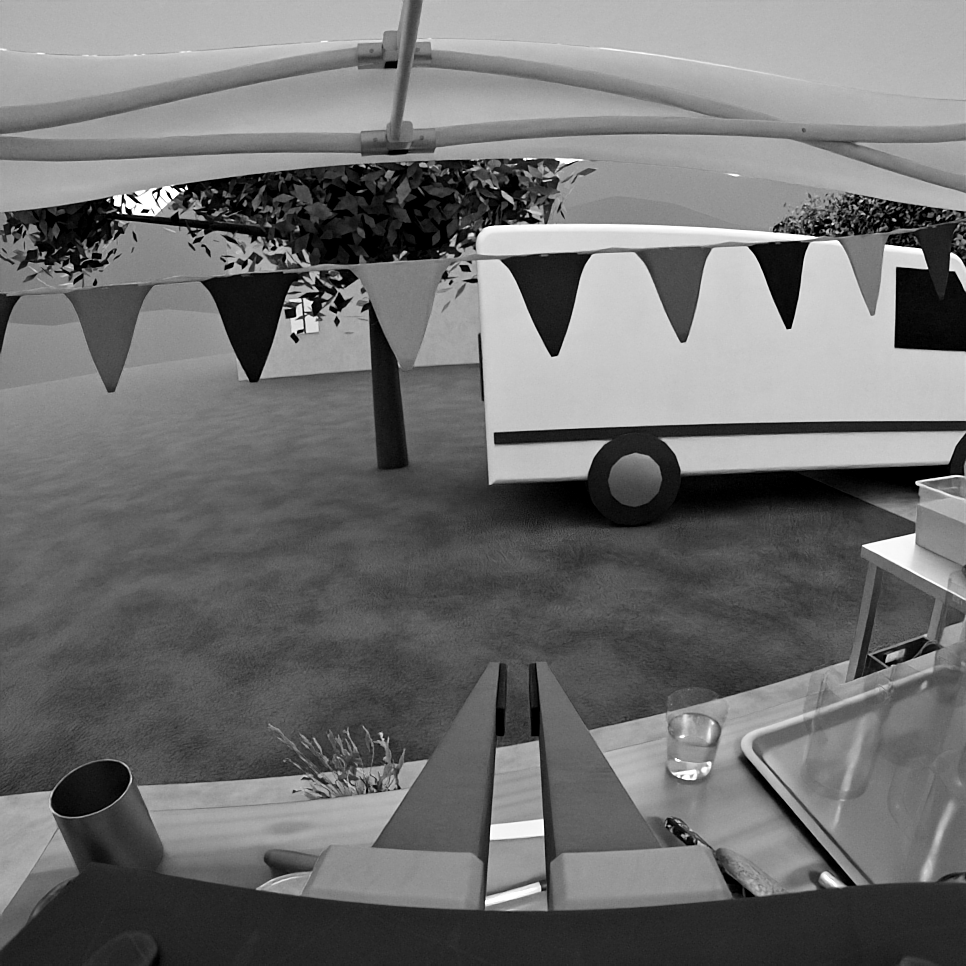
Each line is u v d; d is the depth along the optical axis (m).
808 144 1.279
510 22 1.048
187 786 1.882
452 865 0.067
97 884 0.051
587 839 0.077
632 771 0.687
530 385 3.948
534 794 0.664
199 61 1.008
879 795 0.580
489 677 0.159
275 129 1.090
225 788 1.886
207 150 1.035
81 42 0.929
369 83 1.097
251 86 1.050
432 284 1.252
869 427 3.971
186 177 1.080
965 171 1.424
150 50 0.970
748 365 3.882
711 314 3.791
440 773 0.100
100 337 1.132
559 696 0.142
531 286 1.294
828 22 1.049
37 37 0.913
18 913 0.492
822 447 4.034
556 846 0.076
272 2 0.907
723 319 3.798
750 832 0.567
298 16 0.953
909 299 3.693
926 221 5.858
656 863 0.065
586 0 0.989
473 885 0.064
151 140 1.003
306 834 0.608
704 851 0.066
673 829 0.558
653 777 0.673
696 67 1.203
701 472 4.111
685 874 0.062
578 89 1.172
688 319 1.386
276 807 0.648
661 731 2.108
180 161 1.067
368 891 0.061
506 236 3.675
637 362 3.894
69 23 0.892
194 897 0.051
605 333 3.844
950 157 1.407
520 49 1.129
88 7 0.868
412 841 0.077
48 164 1.004
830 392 3.918
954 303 3.684
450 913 0.052
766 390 3.927
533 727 0.142
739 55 1.161
